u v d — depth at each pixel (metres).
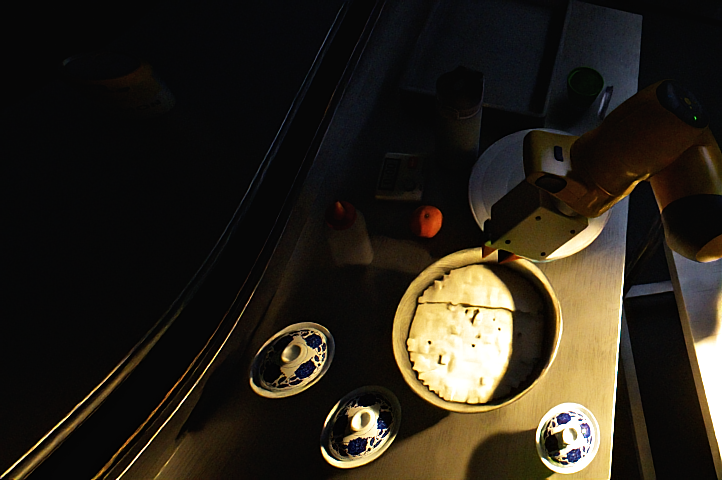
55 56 2.003
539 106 1.324
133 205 0.902
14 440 0.771
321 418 0.881
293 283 0.974
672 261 1.376
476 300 0.984
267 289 0.924
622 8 2.895
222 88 1.039
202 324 0.840
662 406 1.869
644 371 1.917
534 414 0.969
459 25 1.393
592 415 0.936
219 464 0.839
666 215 0.661
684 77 2.743
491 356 0.946
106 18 2.111
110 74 0.898
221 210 0.922
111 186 0.912
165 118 0.984
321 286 0.984
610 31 1.541
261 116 1.030
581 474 0.937
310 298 0.968
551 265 1.128
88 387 0.792
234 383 0.882
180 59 1.050
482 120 1.254
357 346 0.948
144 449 0.778
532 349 0.973
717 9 2.895
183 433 0.835
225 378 0.875
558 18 1.501
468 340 0.951
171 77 1.027
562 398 0.997
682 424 1.854
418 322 0.945
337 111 1.100
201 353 0.824
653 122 0.614
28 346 0.809
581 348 1.055
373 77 1.253
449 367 0.919
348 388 0.911
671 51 2.819
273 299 0.952
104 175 0.919
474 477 0.892
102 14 2.117
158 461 0.816
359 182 1.111
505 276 1.022
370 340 0.959
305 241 1.018
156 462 0.814
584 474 0.938
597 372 1.039
